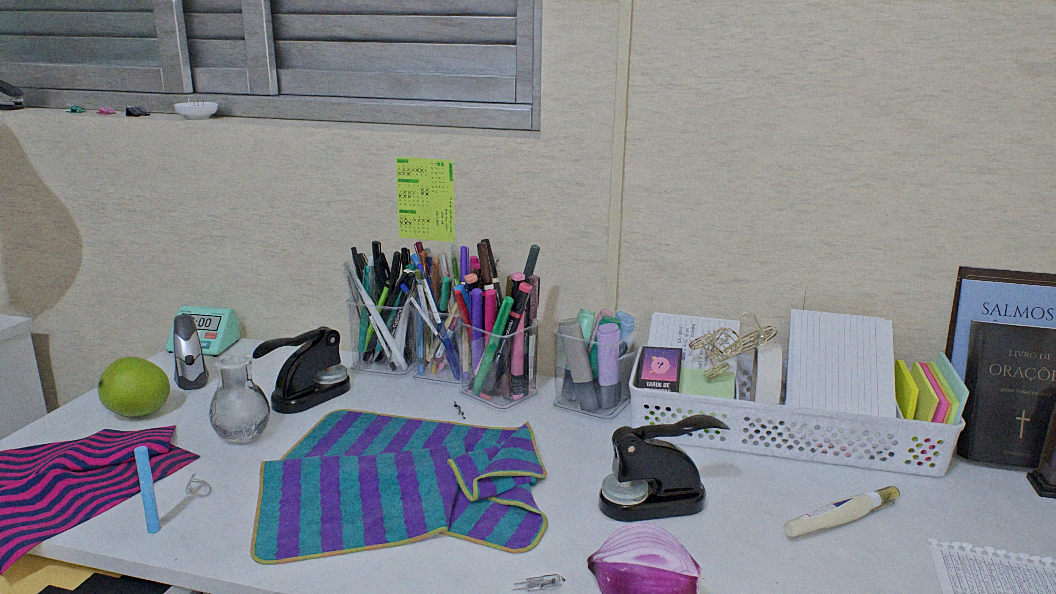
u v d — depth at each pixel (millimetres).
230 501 723
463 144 931
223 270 1078
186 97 1080
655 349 881
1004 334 779
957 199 810
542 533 677
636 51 847
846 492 749
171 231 1081
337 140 972
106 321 1162
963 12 757
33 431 840
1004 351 779
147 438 804
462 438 832
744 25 811
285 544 659
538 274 958
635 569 551
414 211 975
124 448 783
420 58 1035
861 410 802
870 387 815
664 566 577
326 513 702
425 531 673
